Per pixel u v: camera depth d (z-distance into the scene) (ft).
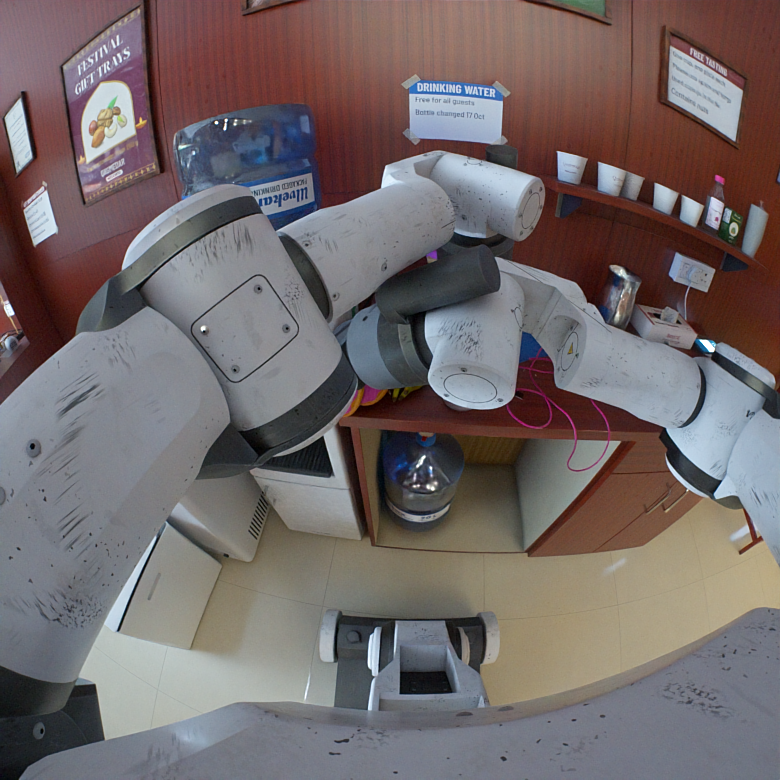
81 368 0.264
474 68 1.480
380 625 2.830
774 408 0.392
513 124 1.753
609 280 2.221
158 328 0.356
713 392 0.588
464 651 1.569
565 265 2.488
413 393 1.997
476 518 4.001
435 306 0.775
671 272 2.202
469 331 0.711
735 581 2.525
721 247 1.498
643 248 2.173
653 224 1.986
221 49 1.350
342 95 1.748
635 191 1.656
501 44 1.278
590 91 1.367
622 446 1.981
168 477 0.337
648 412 0.708
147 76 1.353
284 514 3.675
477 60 1.425
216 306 0.392
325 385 0.509
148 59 1.228
